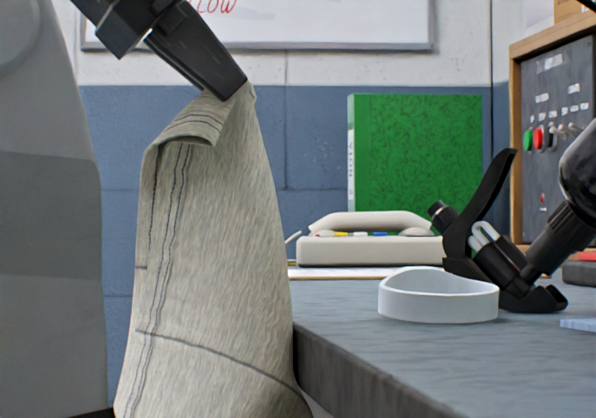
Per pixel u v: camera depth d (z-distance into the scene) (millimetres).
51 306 799
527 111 2331
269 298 958
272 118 3556
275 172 3555
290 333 962
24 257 789
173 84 3537
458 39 3602
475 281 1033
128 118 3524
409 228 2390
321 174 3566
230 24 3534
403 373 661
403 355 751
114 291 3517
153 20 937
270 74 3556
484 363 705
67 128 776
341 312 1116
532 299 1086
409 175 3285
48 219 786
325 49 3565
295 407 946
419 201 3287
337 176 3570
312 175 3564
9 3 755
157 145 993
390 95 3281
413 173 3286
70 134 777
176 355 981
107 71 3520
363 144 3272
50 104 773
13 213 777
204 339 969
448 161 3296
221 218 983
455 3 3602
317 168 3566
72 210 788
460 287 1040
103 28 995
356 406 724
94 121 3516
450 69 3599
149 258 1005
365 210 3272
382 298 1001
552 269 1086
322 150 3567
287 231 3557
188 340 977
